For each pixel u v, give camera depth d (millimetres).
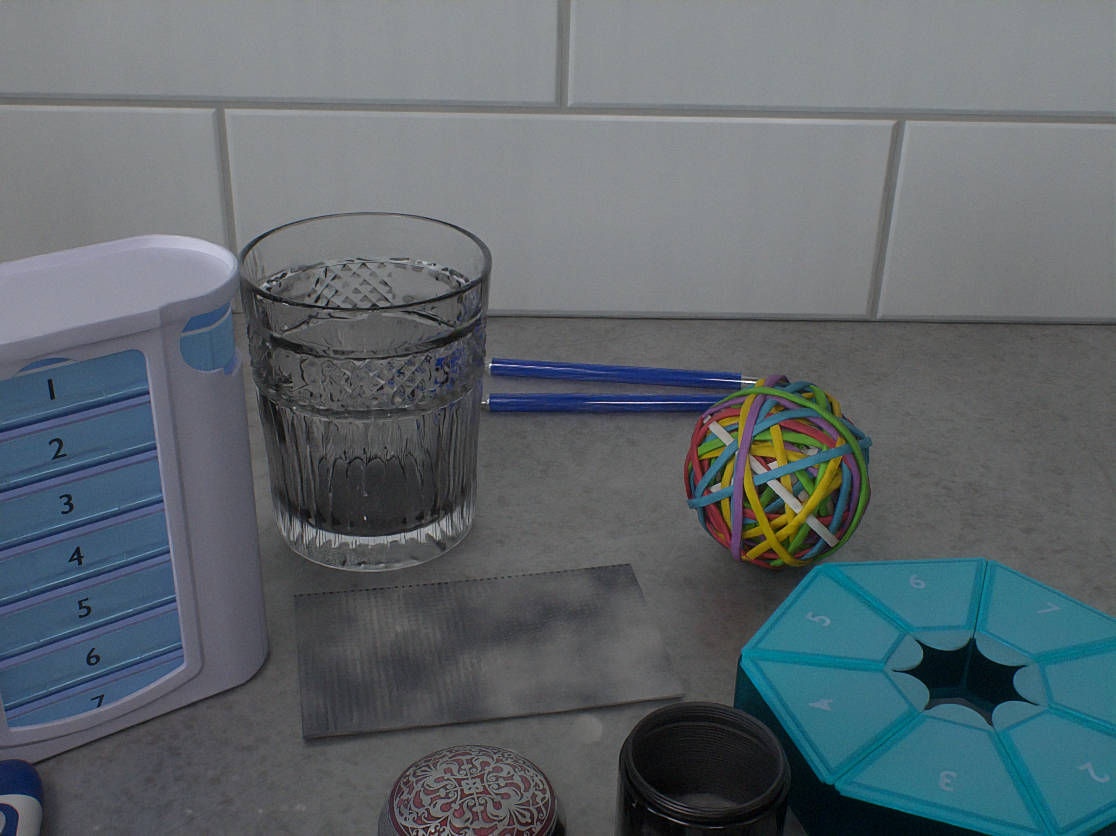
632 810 360
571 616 467
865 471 469
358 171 637
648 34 610
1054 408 606
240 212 645
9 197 640
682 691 435
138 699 413
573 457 561
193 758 407
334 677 437
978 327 675
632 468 554
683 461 560
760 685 404
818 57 616
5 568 374
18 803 374
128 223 647
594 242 656
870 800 366
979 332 671
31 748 400
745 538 474
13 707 394
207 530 404
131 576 398
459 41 610
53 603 387
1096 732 389
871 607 436
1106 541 517
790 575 494
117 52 609
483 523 518
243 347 638
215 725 420
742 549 476
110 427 375
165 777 401
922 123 631
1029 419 597
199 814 388
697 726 388
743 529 473
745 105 626
